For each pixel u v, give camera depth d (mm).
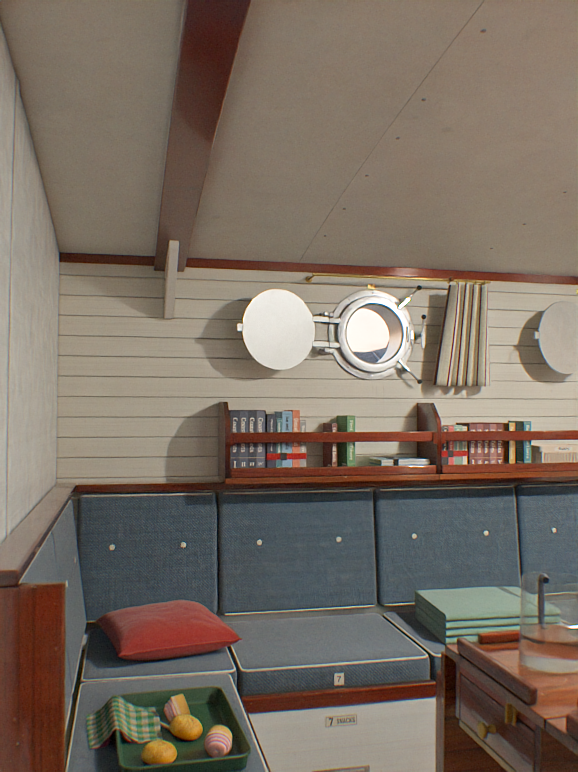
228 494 2711
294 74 1616
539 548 2940
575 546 2976
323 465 2840
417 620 2640
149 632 2183
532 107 1776
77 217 2385
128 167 2058
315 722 2155
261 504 2728
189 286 2771
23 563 1299
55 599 1251
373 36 1476
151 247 2658
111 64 1559
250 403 2805
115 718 1685
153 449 2720
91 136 1877
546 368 3084
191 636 2212
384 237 2643
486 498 2925
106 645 2340
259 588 2678
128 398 2707
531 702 1189
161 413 2731
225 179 2153
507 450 2900
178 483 2664
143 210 2351
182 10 1341
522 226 2577
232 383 2793
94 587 2556
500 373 3037
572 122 1854
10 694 1229
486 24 1437
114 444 2691
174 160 1908
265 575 2690
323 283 2885
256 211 2389
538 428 3065
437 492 2884
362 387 2904
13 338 1636
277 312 2727
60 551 1996
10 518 1615
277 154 2007
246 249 2711
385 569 2790
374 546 2802
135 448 2706
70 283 2677
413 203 2361
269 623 2602
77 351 2674
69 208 2316
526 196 2326
